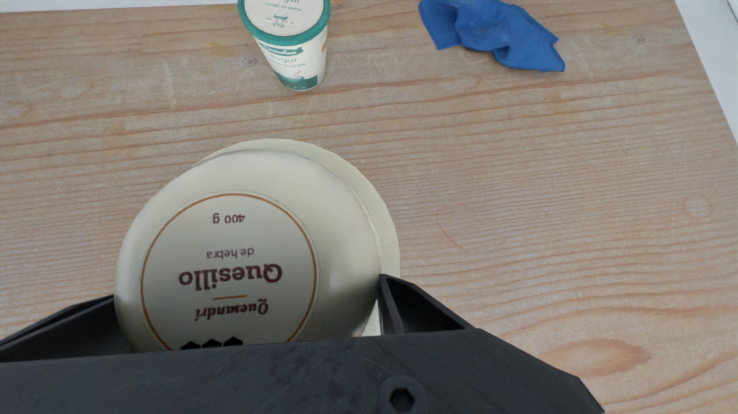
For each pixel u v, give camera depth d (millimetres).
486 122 484
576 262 438
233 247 76
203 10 499
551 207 456
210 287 75
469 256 429
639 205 466
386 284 90
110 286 389
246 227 77
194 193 78
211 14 498
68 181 418
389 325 69
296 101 470
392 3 528
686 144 498
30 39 466
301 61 395
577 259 439
